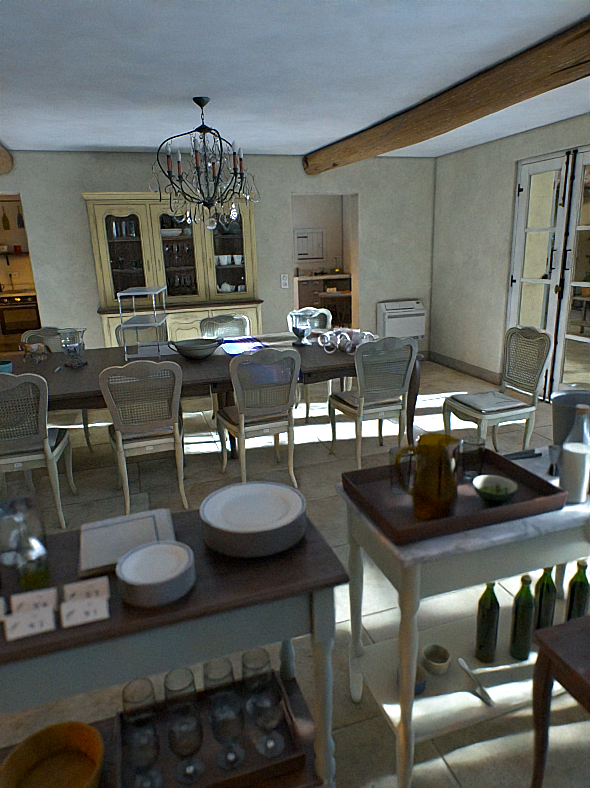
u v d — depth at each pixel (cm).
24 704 104.2
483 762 156.5
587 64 236.4
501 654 170.6
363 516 141.3
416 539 127.3
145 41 239.8
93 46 243.6
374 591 234.3
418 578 127.4
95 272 529.4
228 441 419.8
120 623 103.7
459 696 155.6
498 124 443.7
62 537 135.6
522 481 154.6
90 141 456.1
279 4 207.3
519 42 256.9
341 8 212.7
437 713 150.2
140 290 374.9
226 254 562.6
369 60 275.3
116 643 107.1
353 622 168.9
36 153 488.4
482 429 323.9
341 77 302.2
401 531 124.7
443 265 621.5
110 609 107.9
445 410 360.7
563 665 116.0
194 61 267.8
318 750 131.7
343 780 152.7
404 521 136.2
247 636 116.7
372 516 137.3
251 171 551.6
